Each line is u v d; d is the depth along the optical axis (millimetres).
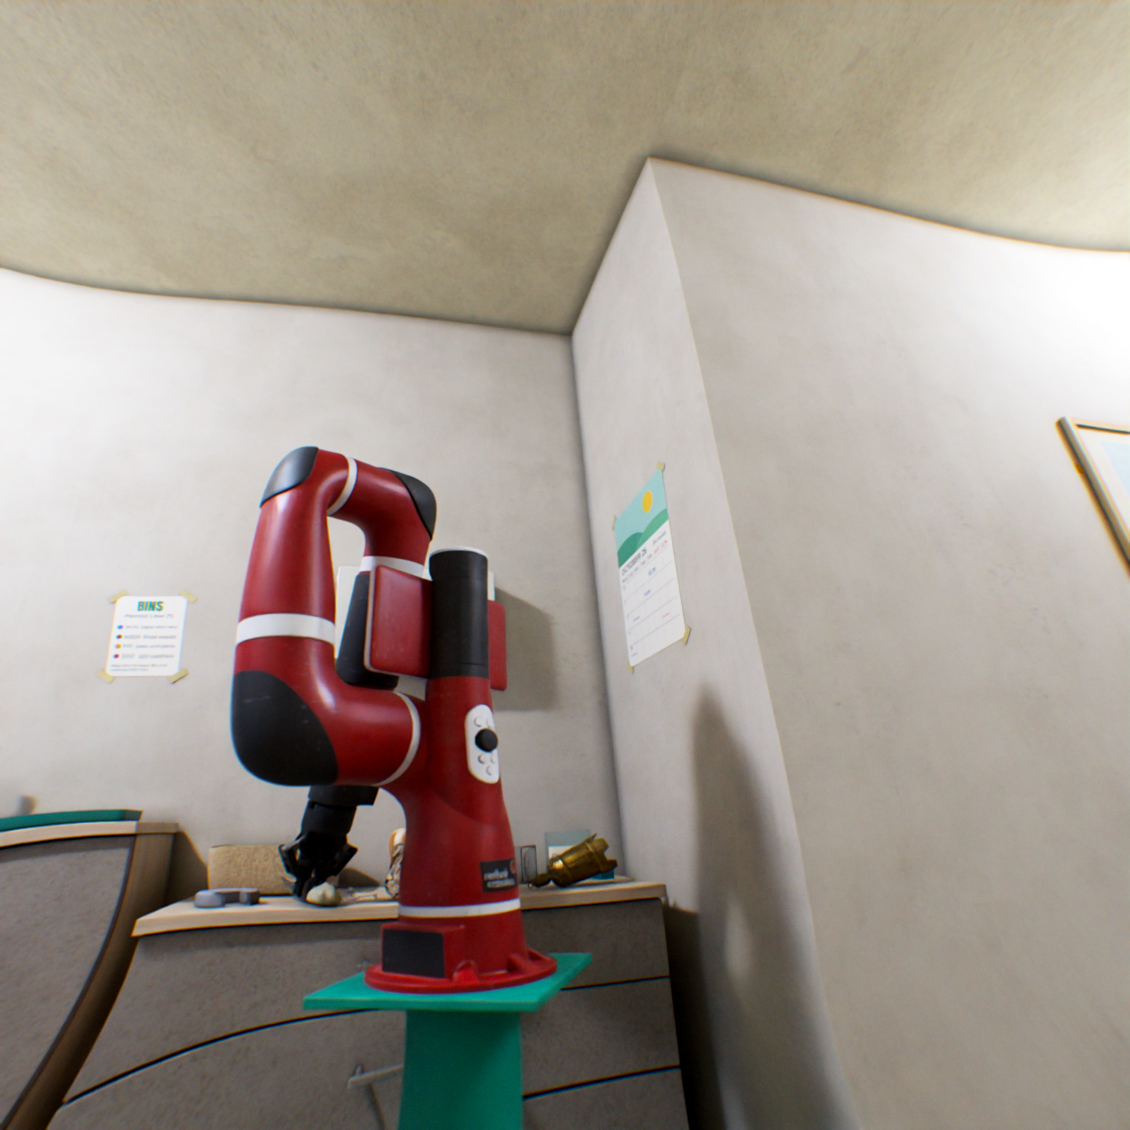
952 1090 771
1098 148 1617
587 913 1052
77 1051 993
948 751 975
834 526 1118
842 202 1652
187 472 1604
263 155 1451
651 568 1380
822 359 1312
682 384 1282
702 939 1086
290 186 1526
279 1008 892
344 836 1045
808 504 1126
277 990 900
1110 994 871
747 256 1414
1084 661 1131
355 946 949
